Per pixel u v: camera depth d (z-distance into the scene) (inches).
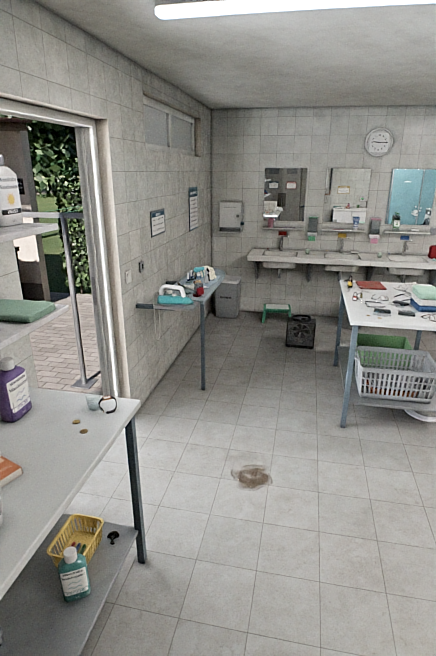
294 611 70.40
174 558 80.35
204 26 81.26
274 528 87.28
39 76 71.24
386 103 171.63
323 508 92.49
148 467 105.38
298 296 214.31
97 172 100.11
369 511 91.56
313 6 64.64
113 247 107.46
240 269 215.66
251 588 74.45
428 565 78.56
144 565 78.84
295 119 186.05
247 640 65.90
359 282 145.01
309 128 186.17
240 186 201.20
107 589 65.06
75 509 91.97
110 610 70.45
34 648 56.51
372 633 66.76
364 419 125.90
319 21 78.02
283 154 192.21
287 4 64.54
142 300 126.86
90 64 87.07
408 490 97.57
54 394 69.92
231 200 204.40
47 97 73.94
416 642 65.28
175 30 83.60
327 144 186.94
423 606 70.92
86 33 84.48
